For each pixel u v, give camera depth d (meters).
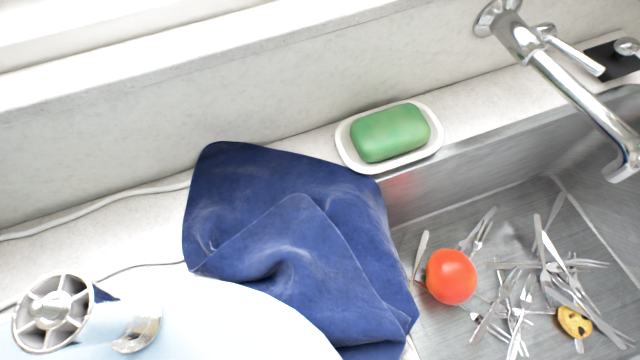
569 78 0.325
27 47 0.274
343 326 0.317
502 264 0.568
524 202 0.623
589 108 0.310
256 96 0.364
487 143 0.426
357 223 0.377
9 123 0.277
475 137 0.430
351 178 0.410
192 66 0.290
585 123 0.491
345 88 0.403
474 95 0.462
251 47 0.294
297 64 0.345
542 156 0.560
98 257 0.383
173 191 0.416
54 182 0.369
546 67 0.339
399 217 0.575
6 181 0.345
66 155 0.342
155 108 0.330
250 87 0.350
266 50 0.303
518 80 0.470
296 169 0.420
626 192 0.524
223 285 0.292
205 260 0.353
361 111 0.455
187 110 0.347
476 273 0.515
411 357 0.327
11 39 0.268
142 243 0.388
